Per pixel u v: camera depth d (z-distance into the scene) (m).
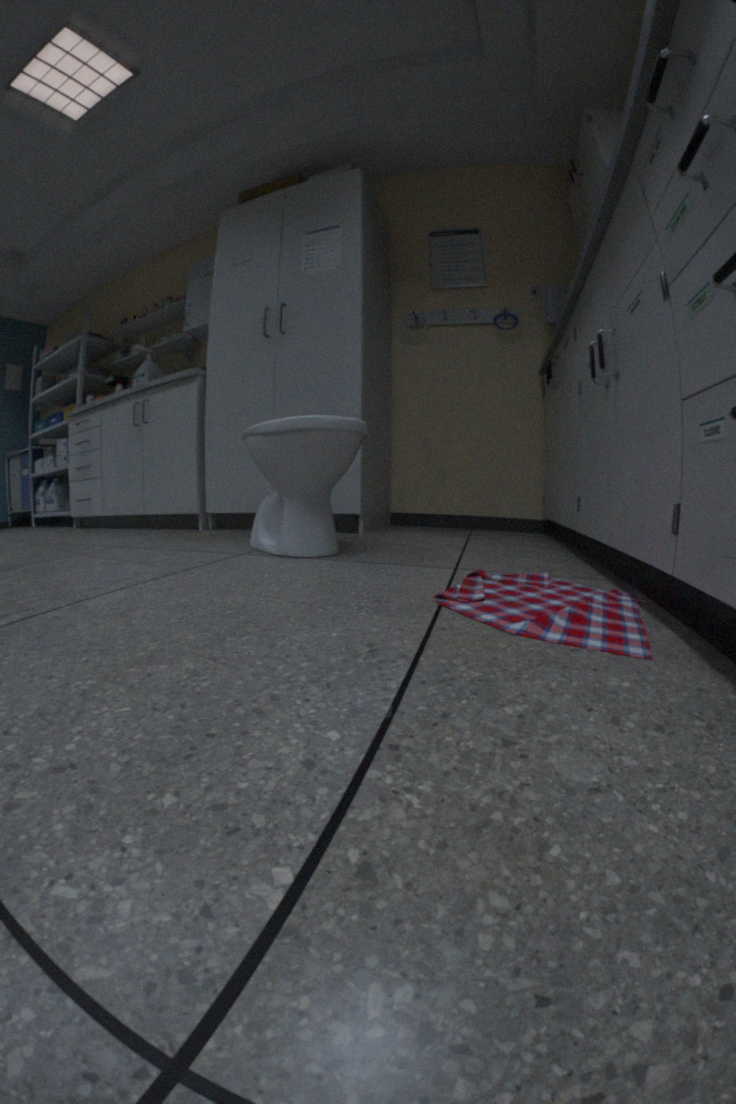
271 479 1.126
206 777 0.239
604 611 0.580
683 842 0.144
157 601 0.665
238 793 0.226
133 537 1.725
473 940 0.122
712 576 0.358
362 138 1.343
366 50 0.814
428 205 1.682
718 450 0.335
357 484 1.662
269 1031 0.079
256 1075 0.058
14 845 0.139
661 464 0.511
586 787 0.215
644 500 0.593
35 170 1.161
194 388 1.809
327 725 0.313
